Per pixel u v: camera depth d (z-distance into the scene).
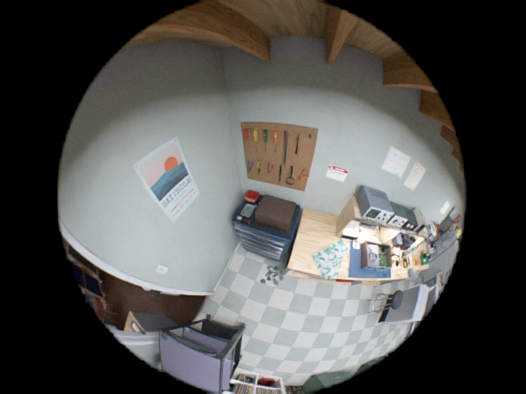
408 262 0.474
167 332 0.247
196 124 0.611
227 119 0.868
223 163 1.021
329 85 0.451
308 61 0.374
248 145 1.006
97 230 0.136
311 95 0.555
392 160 0.532
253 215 1.227
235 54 0.434
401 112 0.260
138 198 0.383
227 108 0.810
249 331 0.882
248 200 1.331
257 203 1.286
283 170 1.058
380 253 0.719
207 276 1.114
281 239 1.044
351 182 0.862
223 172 1.059
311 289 1.303
